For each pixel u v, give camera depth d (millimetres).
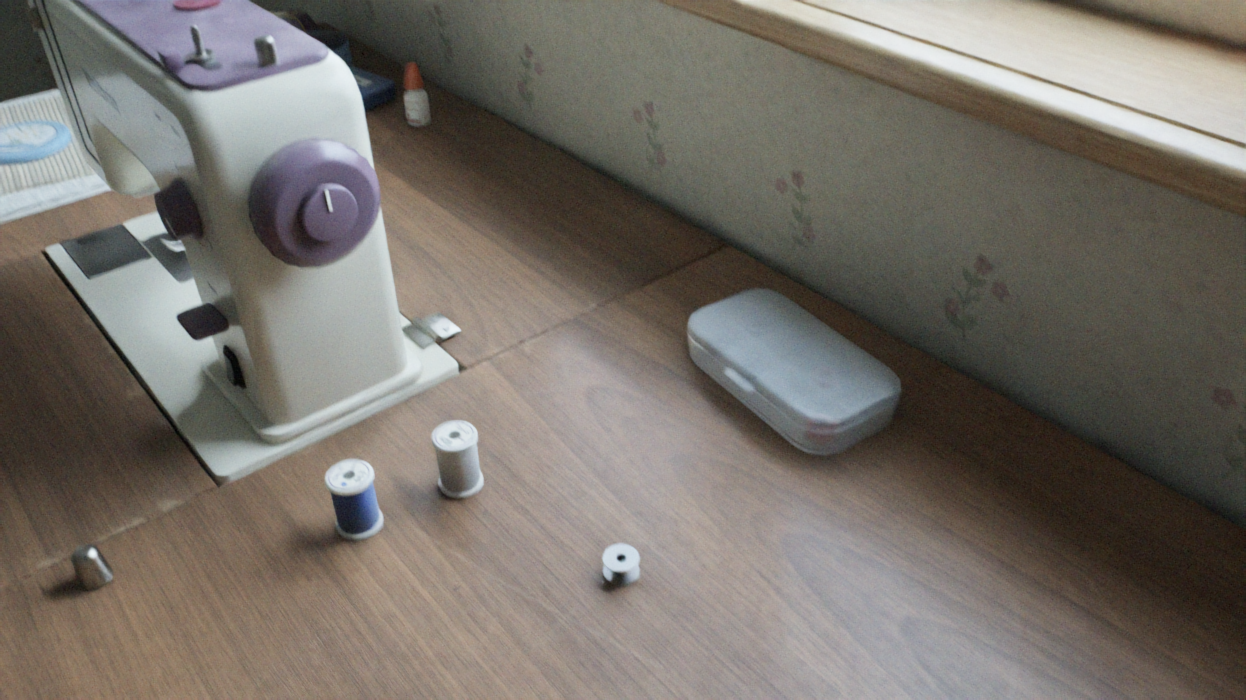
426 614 567
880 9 718
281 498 640
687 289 822
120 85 631
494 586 582
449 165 1000
